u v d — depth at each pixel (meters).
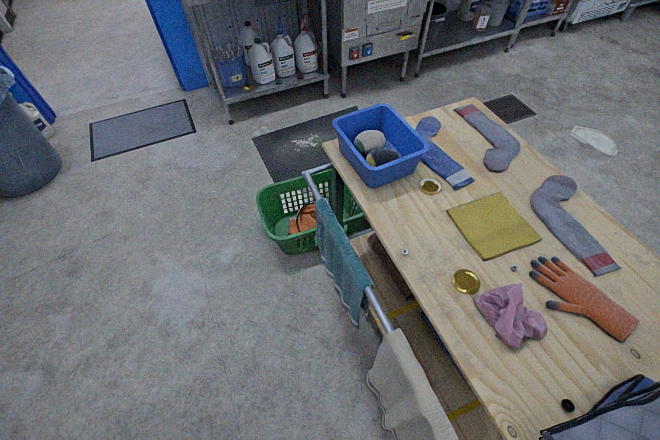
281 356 1.629
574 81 2.901
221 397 1.531
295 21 2.870
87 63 3.210
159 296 1.820
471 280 0.873
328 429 1.451
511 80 2.926
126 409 1.509
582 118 2.616
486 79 2.942
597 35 3.346
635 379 0.695
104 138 2.572
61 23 3.700
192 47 2.671
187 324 1.729
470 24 3.065
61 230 2.085
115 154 2.470
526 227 0.964
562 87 2.854
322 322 1.722
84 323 1.741
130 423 1.477
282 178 2.303
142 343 1.677
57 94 2.925
